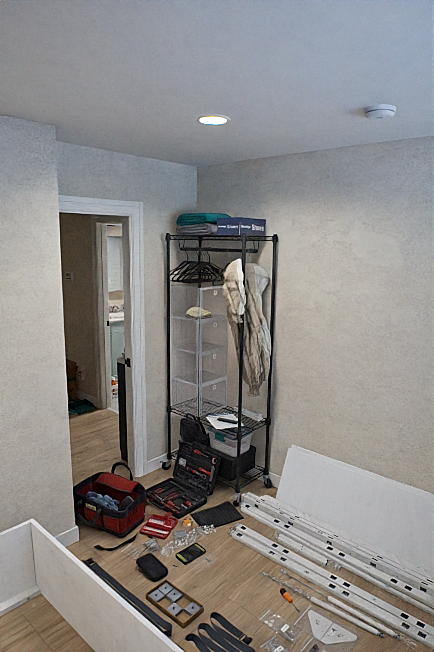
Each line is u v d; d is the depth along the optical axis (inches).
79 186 110.87
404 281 101.38
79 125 90.46
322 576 96.41
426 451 102.71
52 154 90.93
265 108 77.68
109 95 71.58
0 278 86.55
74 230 191.96
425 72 59.18
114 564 100.09
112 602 70.81
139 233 126.04
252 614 86.78
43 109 79.24
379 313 106.31
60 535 103.84
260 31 48.92
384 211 102.38
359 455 114.49
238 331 117.47
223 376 140.13
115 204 118.73
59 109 79.29
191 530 112.93
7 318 88.63
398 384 105.32
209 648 78.98
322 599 90.71
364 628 82.98
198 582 95.17
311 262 116.91
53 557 83.99
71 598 81.15
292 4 43.02
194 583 94.85
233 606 88.74
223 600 90.27
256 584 94.81
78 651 77.63
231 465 125.41
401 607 88.45
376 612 86.06
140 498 113.50
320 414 120.87
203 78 63.71
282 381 128.02
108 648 74.06
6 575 86.55
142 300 129.98
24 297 90.69
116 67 59.81
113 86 67.33
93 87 67.78
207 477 127.97
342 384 115.29
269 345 120.97
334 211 110.72
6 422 91.22
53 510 102.20
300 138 99.47
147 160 125.30
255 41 51.46
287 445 129.67
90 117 84.54
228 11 44.65
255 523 116.21
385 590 93.09
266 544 106.62
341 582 94.17
